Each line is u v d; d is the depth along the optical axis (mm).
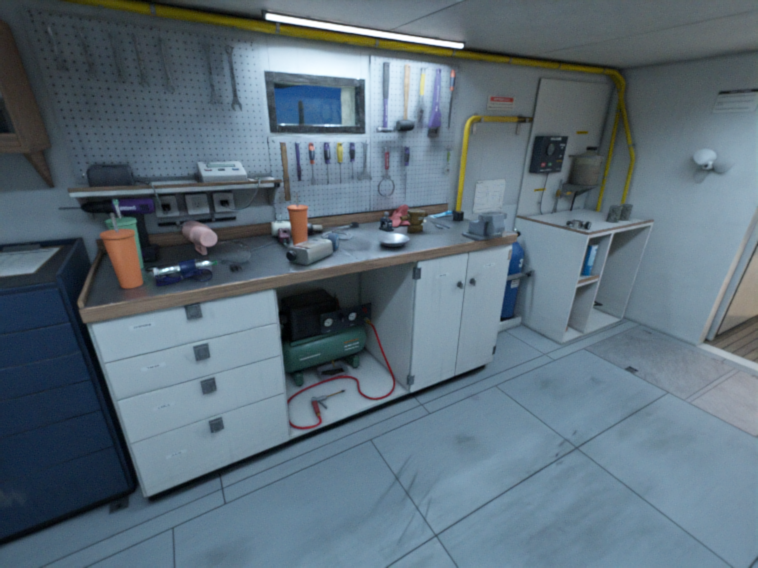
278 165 1754
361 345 2105
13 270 1197
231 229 1752
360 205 2045
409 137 2048
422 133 2081
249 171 1700
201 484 1566
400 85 1917
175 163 1549
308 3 1317
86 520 1432
